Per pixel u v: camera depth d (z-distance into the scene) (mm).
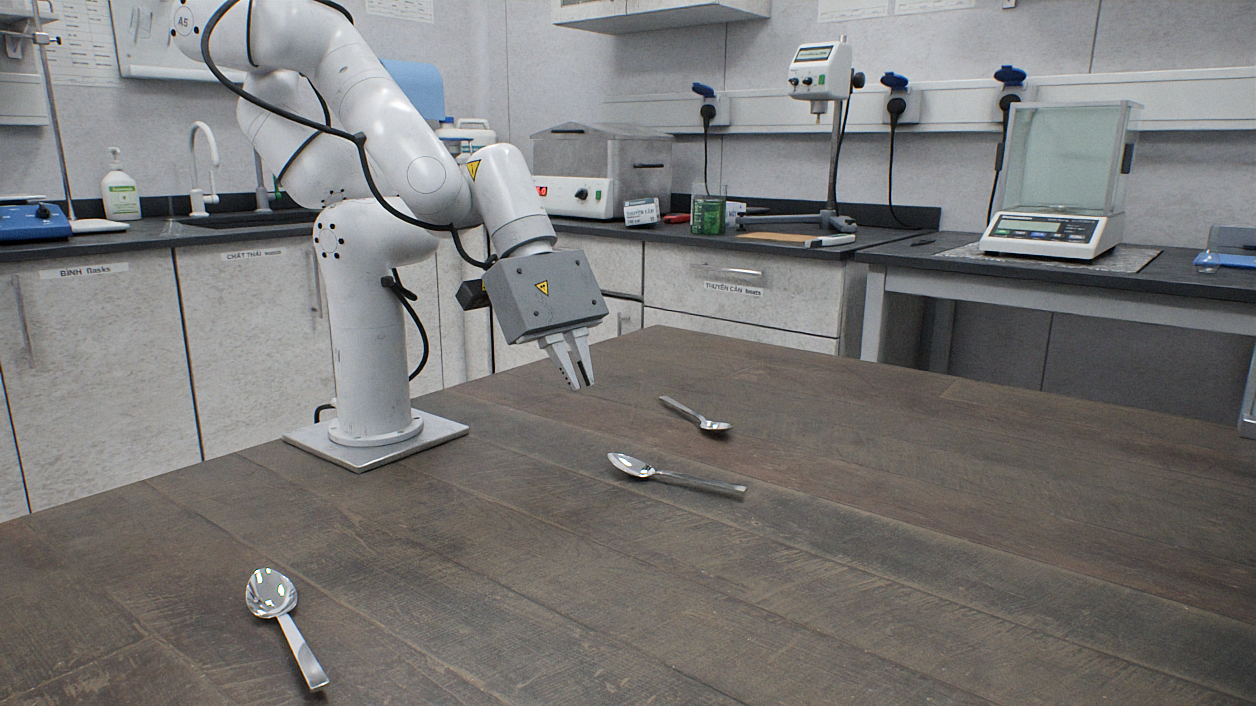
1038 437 1080
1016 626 652
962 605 681
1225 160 1717
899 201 2197
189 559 747
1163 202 1804
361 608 670
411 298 1042
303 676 571
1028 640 633
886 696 567
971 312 2129
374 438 1002
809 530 813
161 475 935
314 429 1059
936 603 684
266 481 921
